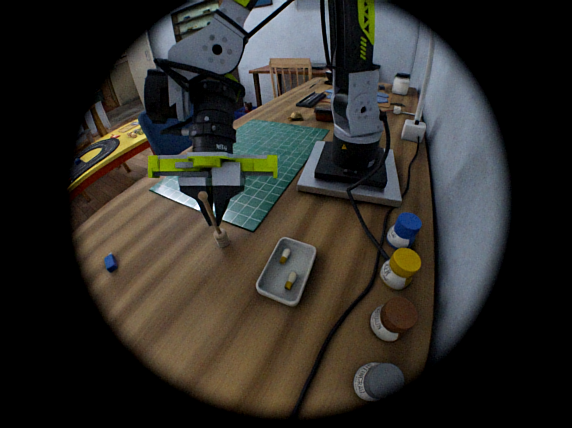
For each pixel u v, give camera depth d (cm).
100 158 118.4
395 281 23.5
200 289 26.0
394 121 67.1
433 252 28.5
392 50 175.0
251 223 34.3
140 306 24.0
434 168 44.7
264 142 57.3
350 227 33.1
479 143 24.4
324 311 23.5
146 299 24.8
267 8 195.5
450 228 28.1
